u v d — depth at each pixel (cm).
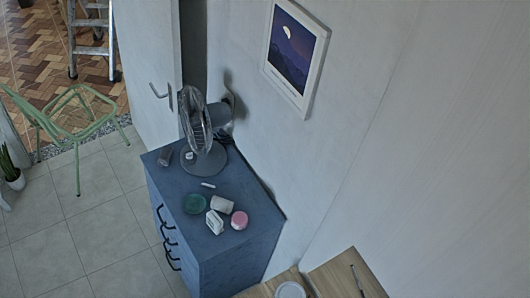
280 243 179.8
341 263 107.8
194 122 142.2
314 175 129.2
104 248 246.2
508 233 55.7
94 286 231.7
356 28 82.5
